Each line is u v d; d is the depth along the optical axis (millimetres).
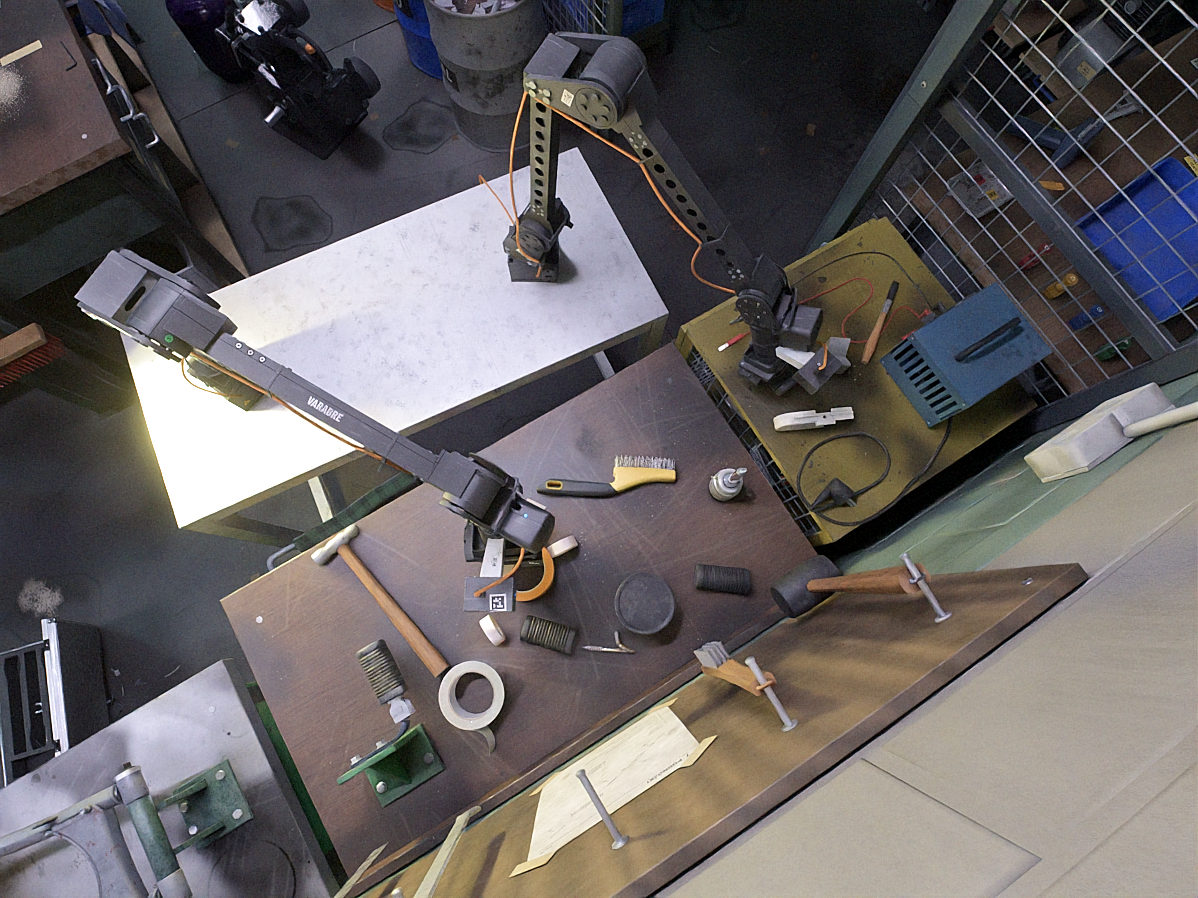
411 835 1010
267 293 1230
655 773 628
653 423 1189
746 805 451
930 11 2549
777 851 398
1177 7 729
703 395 1205
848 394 1167
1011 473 1066
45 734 1806
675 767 610
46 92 1337
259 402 1175
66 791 1025
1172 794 256
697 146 2361
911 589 572
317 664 1073
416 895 536
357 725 1050
